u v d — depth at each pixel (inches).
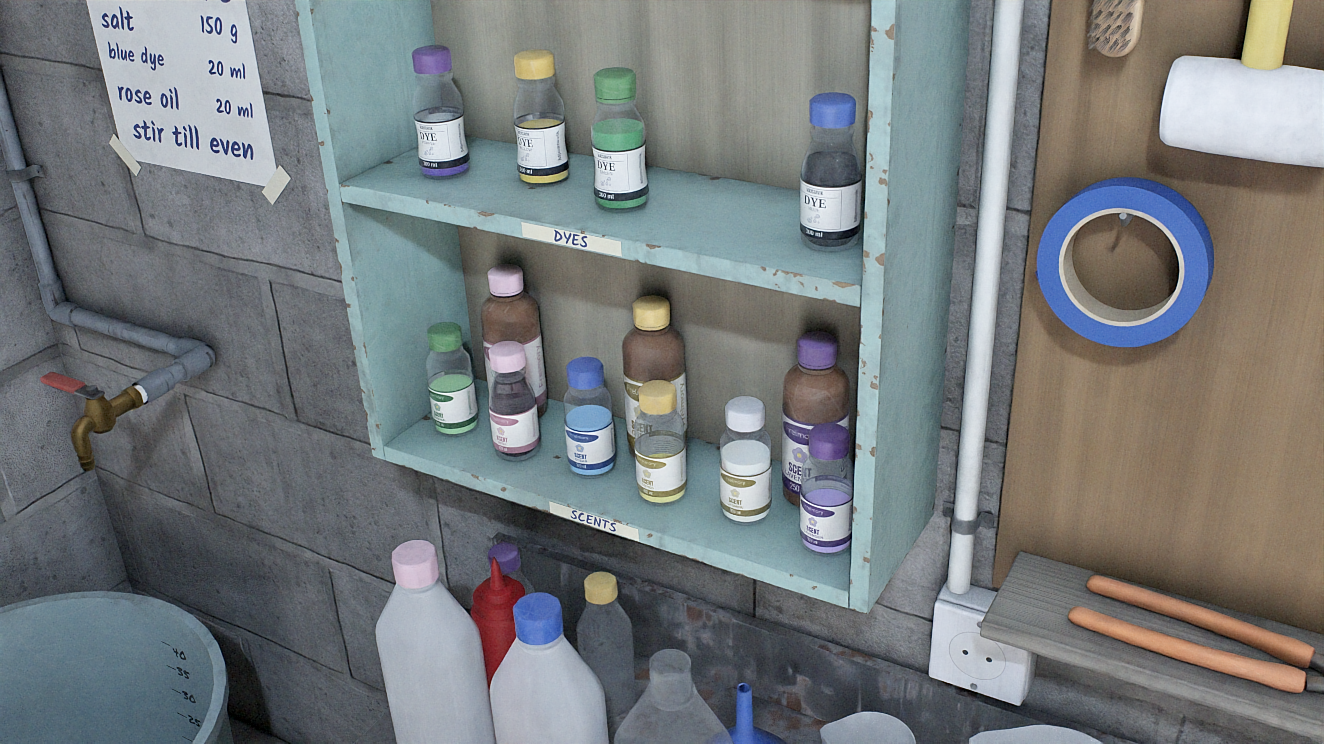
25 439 66.64
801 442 41.28
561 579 53.29
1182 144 30.73
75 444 53.56
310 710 70.52
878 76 30.94
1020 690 42.61
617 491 43.95
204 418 63.03
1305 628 37.16
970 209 37.66
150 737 64.73
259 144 52.08
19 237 63.86
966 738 45.82
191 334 60.46
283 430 60.05
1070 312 34.52
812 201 35.18
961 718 45.52
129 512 71.13
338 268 53.01
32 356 65.98
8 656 61.20
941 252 37.37
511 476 45.00
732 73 39.41
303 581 64.97
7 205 62.89
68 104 57.56
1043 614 38.29
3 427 65.33
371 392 46.02
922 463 40.46
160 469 67.34
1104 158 34.18
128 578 74.70
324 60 40.39
